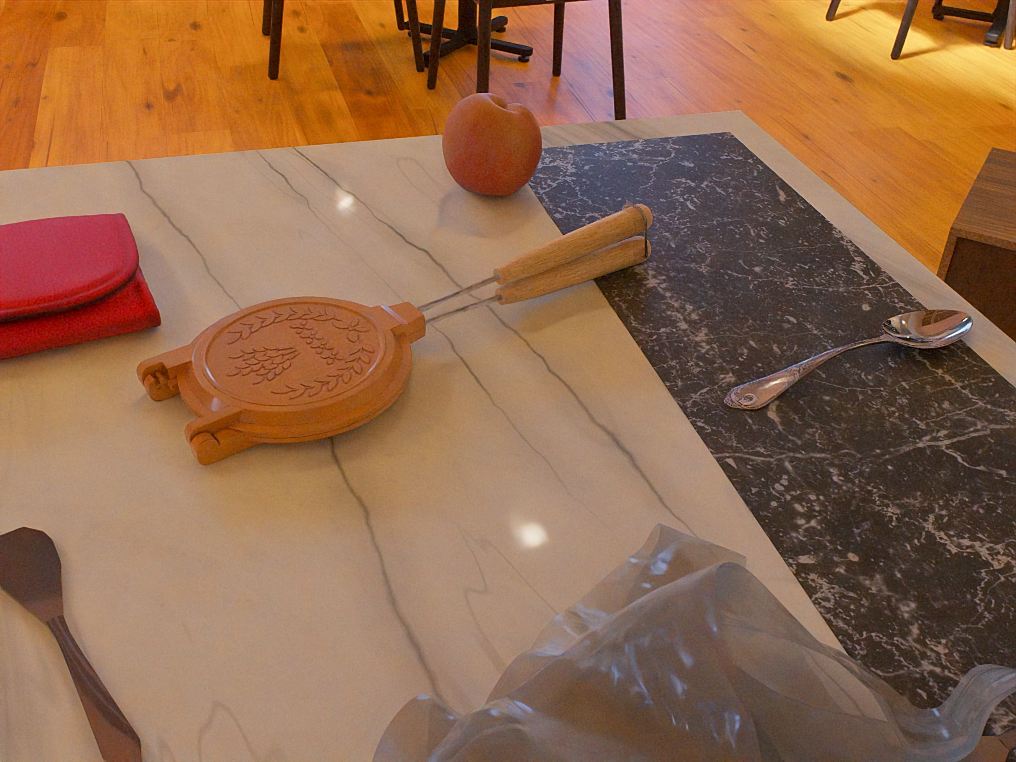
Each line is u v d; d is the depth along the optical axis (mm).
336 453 616
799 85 3560
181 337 707
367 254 804
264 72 3506
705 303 759
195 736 461
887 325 727
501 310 746
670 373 688
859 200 2872
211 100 3299
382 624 514
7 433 621
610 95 3435
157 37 3749
